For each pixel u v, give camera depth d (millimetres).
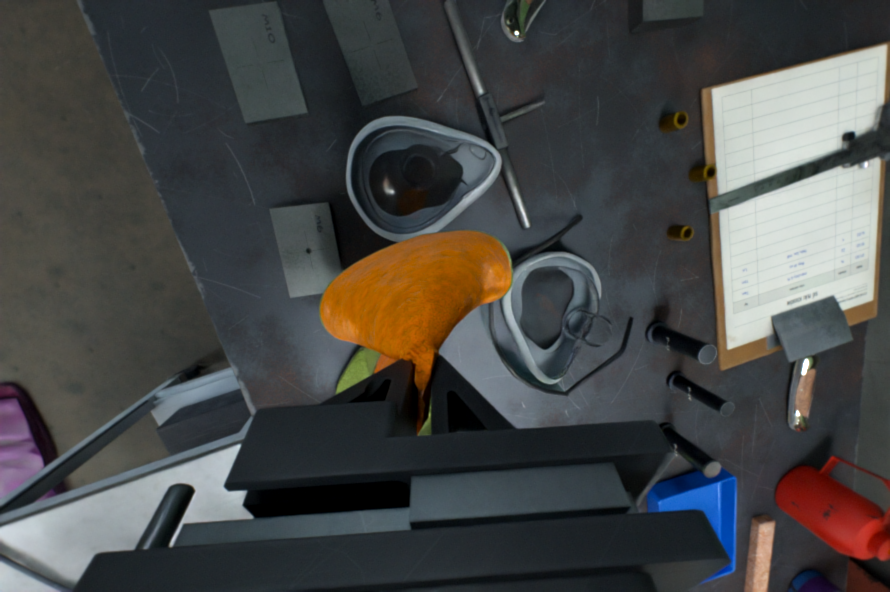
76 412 1115
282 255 314
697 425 447
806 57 364
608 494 65
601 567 54
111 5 263
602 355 401
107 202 1007
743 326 419
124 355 1102
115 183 1000
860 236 419
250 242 314
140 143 285
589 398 411
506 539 57
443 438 72
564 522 59
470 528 59
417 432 128
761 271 406
